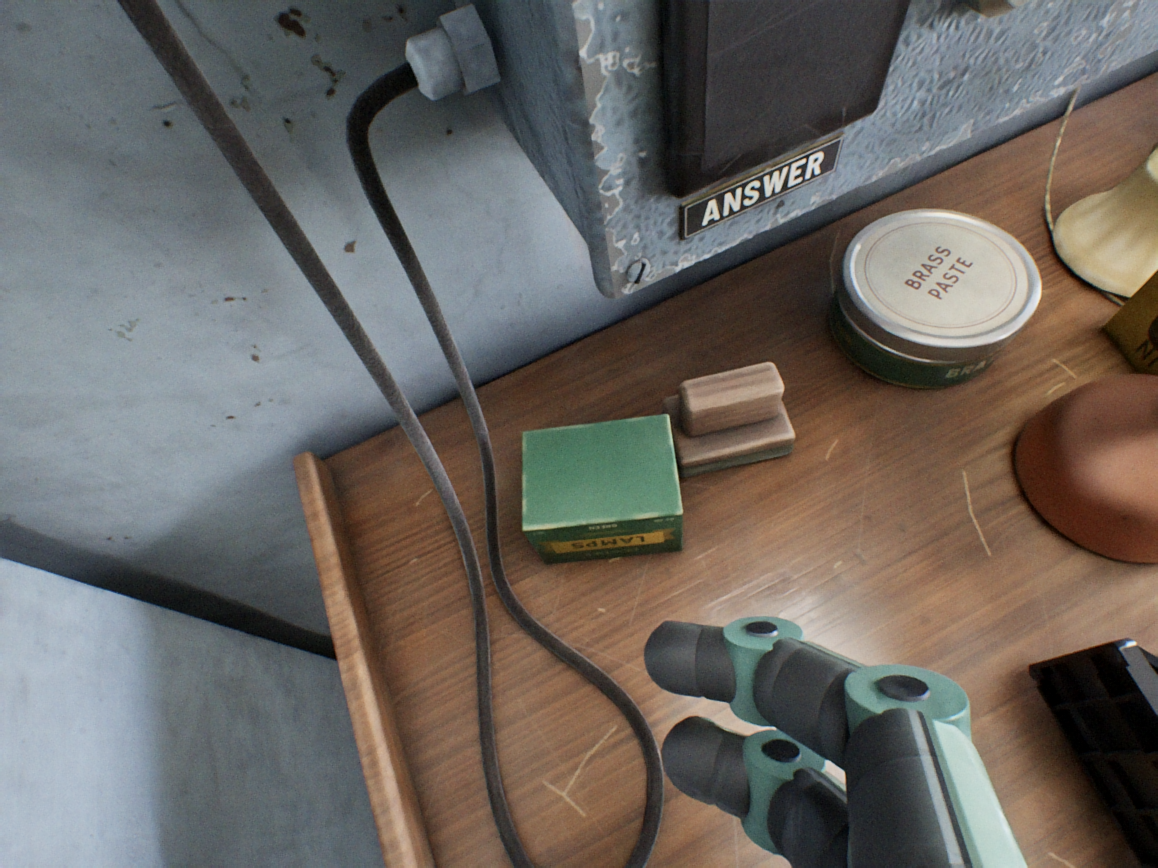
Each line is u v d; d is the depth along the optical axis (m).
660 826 0.245
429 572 0.310
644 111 0.132
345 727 0.497
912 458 0.307
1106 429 0.254
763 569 0.289
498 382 0.363
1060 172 0.387
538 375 0.361
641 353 0.360
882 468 0.306
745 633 0.094
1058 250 0.352
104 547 0.337
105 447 0.285
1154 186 0.306
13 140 0.183
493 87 0.202
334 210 0.244
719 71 0.123
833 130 0.152
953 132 0.185
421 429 0.234
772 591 0.284
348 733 0.497
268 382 0.298
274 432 0.326
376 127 0.227
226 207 0.225
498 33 0.165
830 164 0.170
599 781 0.255
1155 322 0.296
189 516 0.348
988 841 0.050
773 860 0.235
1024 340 0.331
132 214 0.213
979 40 0.159
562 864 0.243
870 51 0.137
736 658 0.092
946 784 0.056
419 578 0.309
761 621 0.097
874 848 0.052
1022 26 0.162
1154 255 0.320
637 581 0.294
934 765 0.059
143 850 0.273
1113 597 0.264
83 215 0.207
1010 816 0.232
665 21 0.114
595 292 0.352
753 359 0.348
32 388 0.247
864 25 0.130
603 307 0.365
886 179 0.390
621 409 0.342
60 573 0.337
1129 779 0.215
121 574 0.361
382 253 0.270
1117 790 0.223
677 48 0.117
